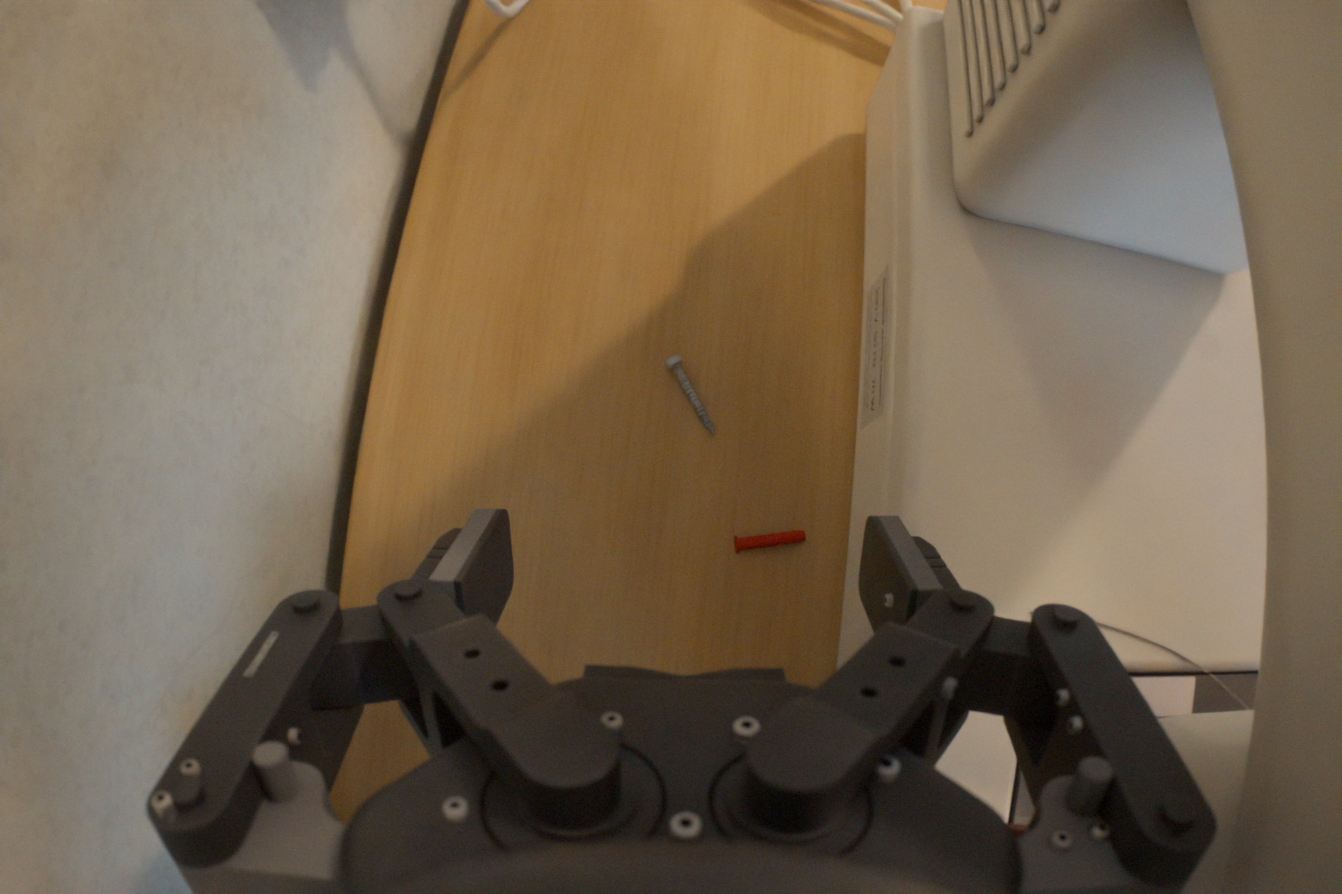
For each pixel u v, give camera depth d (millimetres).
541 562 297
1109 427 223
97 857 147
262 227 225
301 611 112
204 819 67
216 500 218
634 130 328
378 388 306
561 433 305
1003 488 219
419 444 303
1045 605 119
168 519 192
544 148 325
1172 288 233
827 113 333
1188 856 65
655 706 97
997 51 183
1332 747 67
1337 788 64
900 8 346
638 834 75
